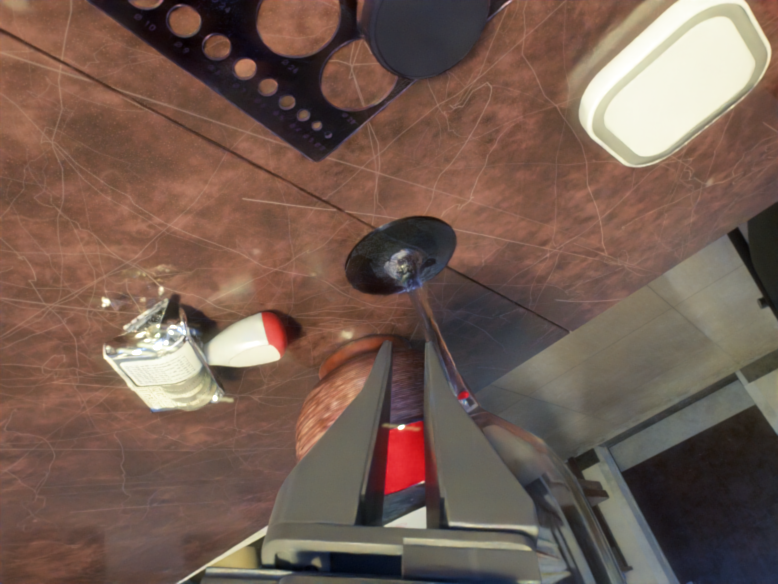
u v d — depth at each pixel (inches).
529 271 14.17
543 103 10.04
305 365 14.41
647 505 162.86
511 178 11.30
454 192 11.12
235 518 21.31
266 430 16.53
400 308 13.70
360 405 6.98
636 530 156.96
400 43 7.36
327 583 4.95
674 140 11.22
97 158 8.27
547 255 13.85
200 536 21.67
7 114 7.40
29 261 9.32
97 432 13.90
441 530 5.41
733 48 9.78
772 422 145.05
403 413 12.05
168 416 14.32
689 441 160.76
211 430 15.54
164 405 12.50
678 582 153.27
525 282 14.51
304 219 10.46
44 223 8.85
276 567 5.53
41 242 9.11
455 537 5.34
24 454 13.68
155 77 7.61
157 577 23.91
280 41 7.75
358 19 7.37
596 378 125.46
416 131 9.66
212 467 17.35
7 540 16.98
